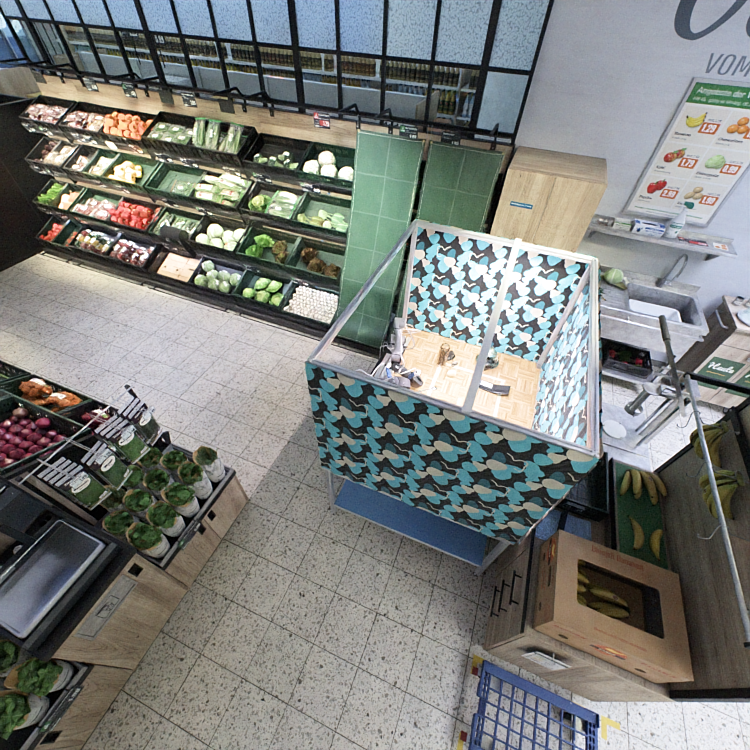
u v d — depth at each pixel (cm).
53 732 162.5
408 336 297.4
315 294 398.0
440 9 262.1
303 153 364.2
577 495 203.5
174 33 339.8
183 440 311.8
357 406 155.6
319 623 227.6
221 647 217.9
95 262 470.5
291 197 366.9
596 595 163.8
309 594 238.0
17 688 146.7
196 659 213.8
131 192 417.6
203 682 207.0
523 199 275.5
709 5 220.3
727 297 315.7
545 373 256.9
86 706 177.4
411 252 254.1
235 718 197.5
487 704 204.9
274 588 239.6
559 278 230.7
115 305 430.7
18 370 273.0
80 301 433.5
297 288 402.5
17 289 444.8
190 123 388.8
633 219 309.6
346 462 198.7
